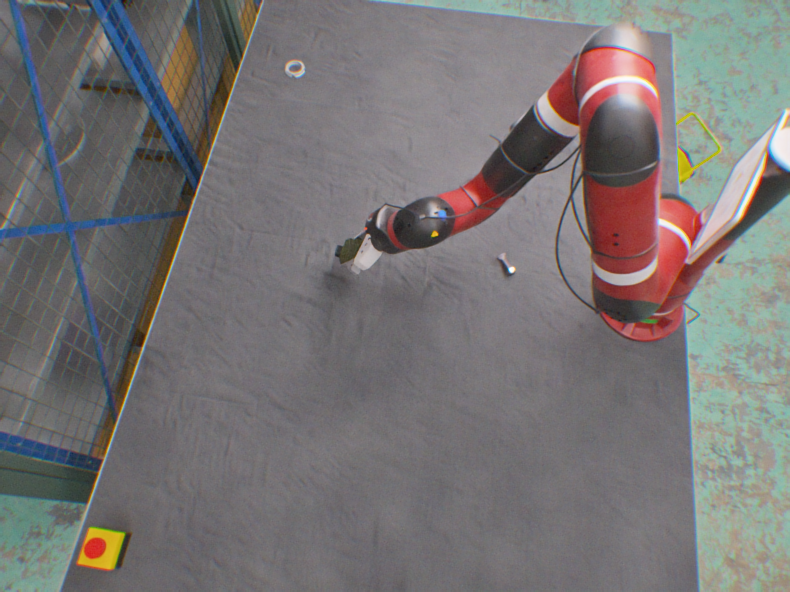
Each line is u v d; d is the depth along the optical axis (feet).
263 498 4.075
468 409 4.319
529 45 5.780
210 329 4.587
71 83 4.431
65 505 6.714
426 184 5.124
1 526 6.628
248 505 4.057
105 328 5.846
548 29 5.865
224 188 5.120
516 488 4.092
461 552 3.928
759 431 7.006
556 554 3.920
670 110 5.439
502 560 3.907
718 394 7.191
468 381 4.405
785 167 2.811
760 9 9.839
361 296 4.693
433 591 3.835
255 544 3.956
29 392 4.453
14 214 3.793
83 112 5.548
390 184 5.126
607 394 4.358
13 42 4.588
